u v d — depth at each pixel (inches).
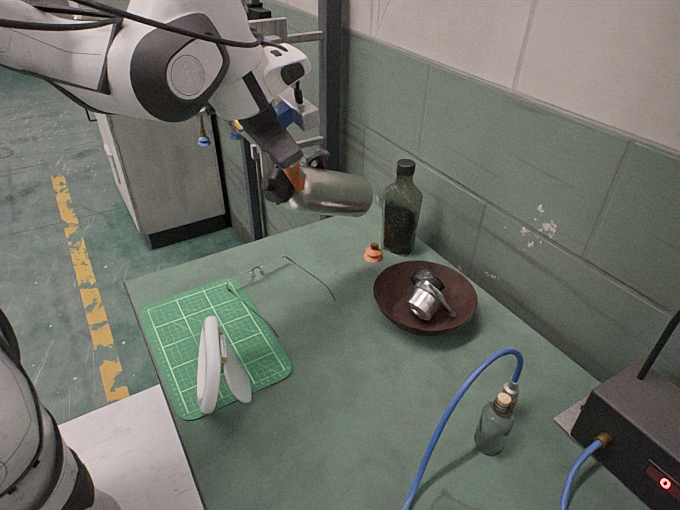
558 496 23.32
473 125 33.04
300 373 28.93
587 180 26.90
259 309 33.33
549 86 27.20
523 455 24.96
